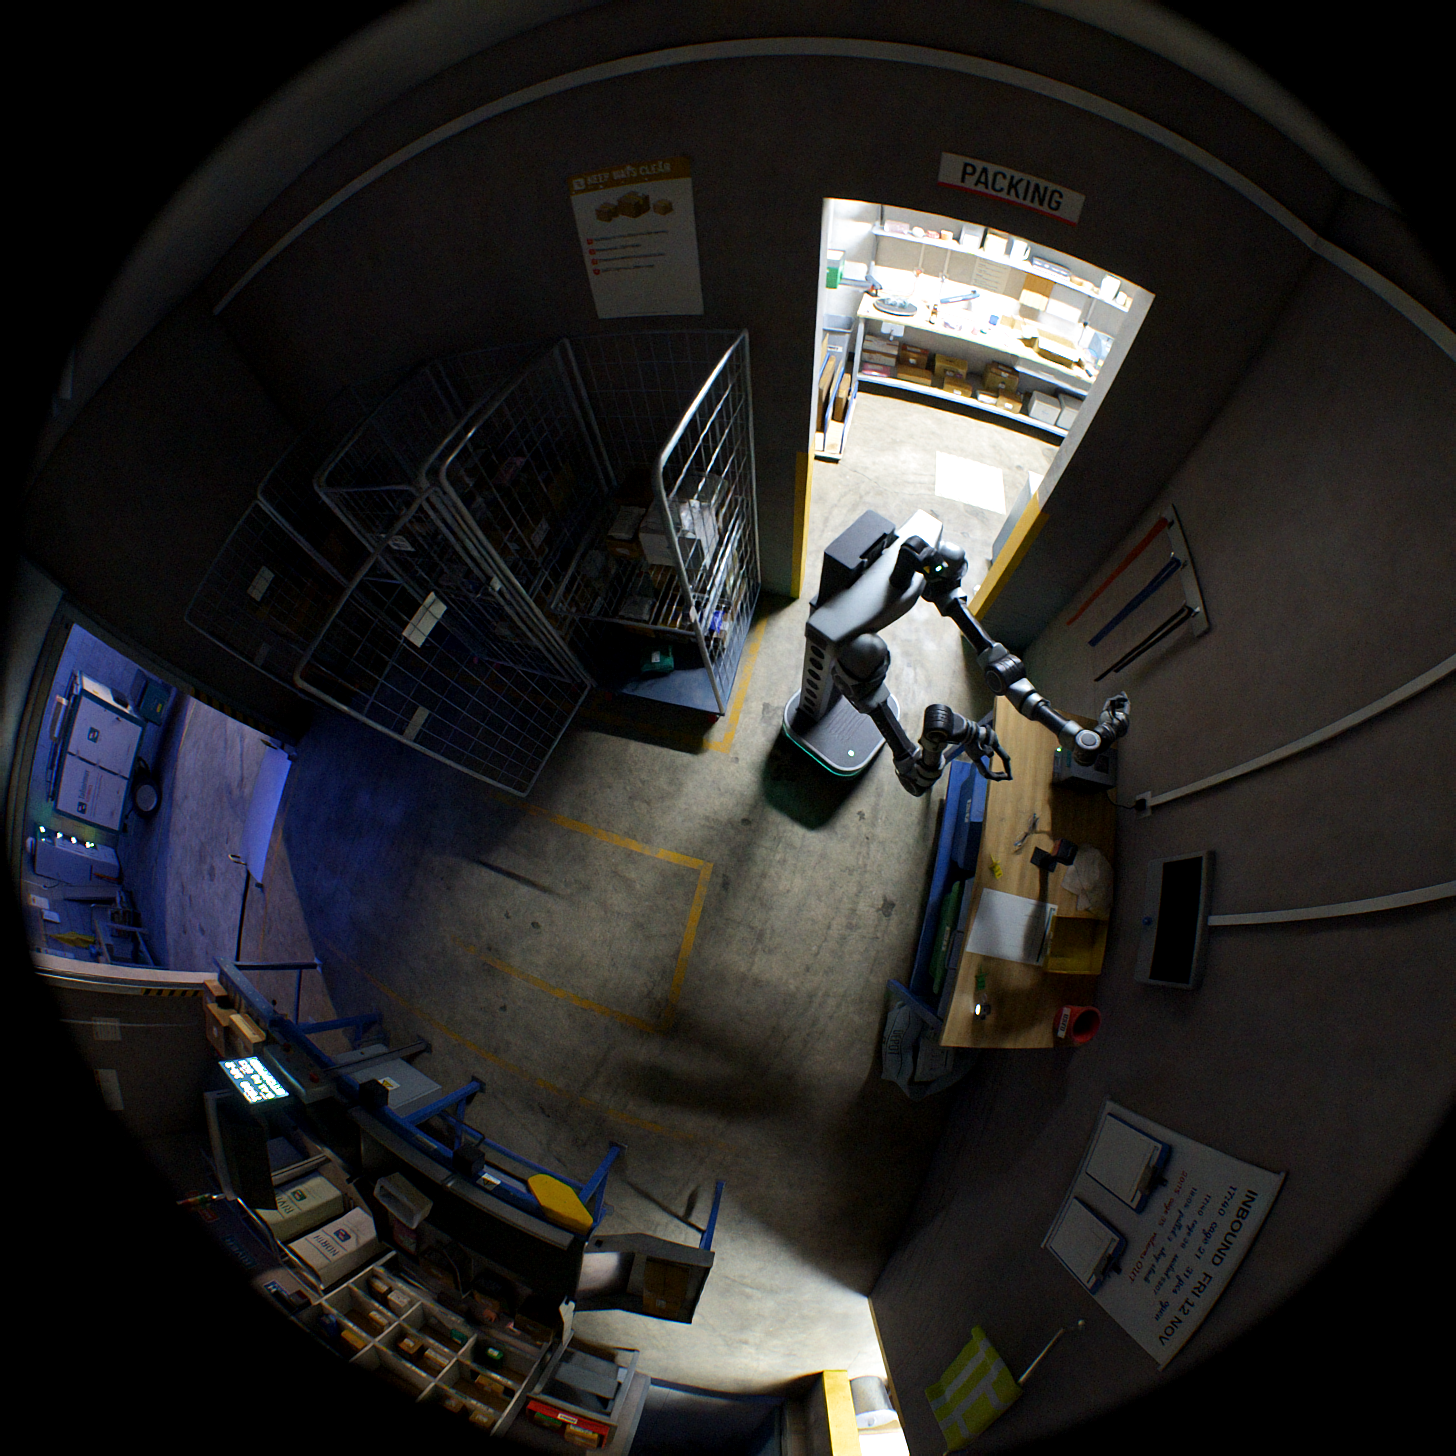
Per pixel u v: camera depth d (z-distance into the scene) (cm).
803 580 280.0
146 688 185.2
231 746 234.2
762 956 206.3
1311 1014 37.3
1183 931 85.7
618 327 132.9
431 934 200.0
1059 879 133.3
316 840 213.4
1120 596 164.0
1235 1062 50.6
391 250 84.7
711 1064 183.8
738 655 244.3
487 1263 74.1
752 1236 138.8
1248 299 55.2
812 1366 79.9
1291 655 70.9
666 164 73.4
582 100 48.7
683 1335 94.5
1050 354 273.6
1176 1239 28.5
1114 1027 99.5
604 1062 181.2
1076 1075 104.3
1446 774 22.0
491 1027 182.8
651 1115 170.5
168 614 114.5
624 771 240.3
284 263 66.0
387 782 232.6
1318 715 60.1
